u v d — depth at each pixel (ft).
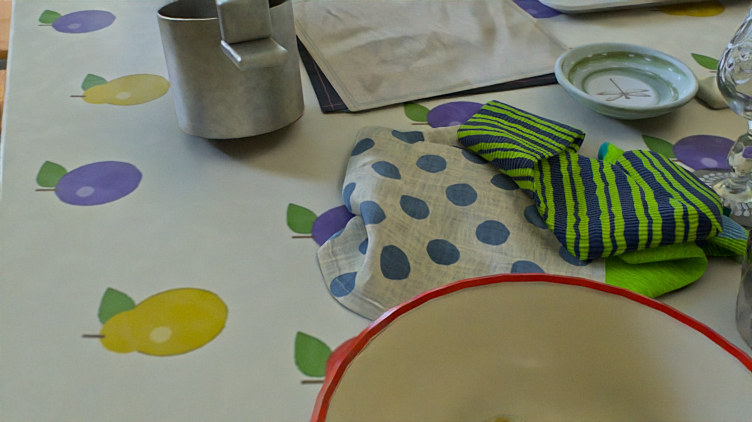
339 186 1.526
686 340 0.984
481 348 1.069
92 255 1.361
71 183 1.528
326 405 0.874
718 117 1.739
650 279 1.283
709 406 0.970
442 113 1.746
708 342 0.963
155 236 1.402
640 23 2.127
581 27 2.105
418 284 1.285
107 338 1.208
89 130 1.681
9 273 1.323
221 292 1.290
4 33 5.796
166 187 1.520
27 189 1.512
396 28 2.045
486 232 1.377
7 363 1.167
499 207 1.421
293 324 1.234
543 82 1.853
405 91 1.802
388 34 2.015
